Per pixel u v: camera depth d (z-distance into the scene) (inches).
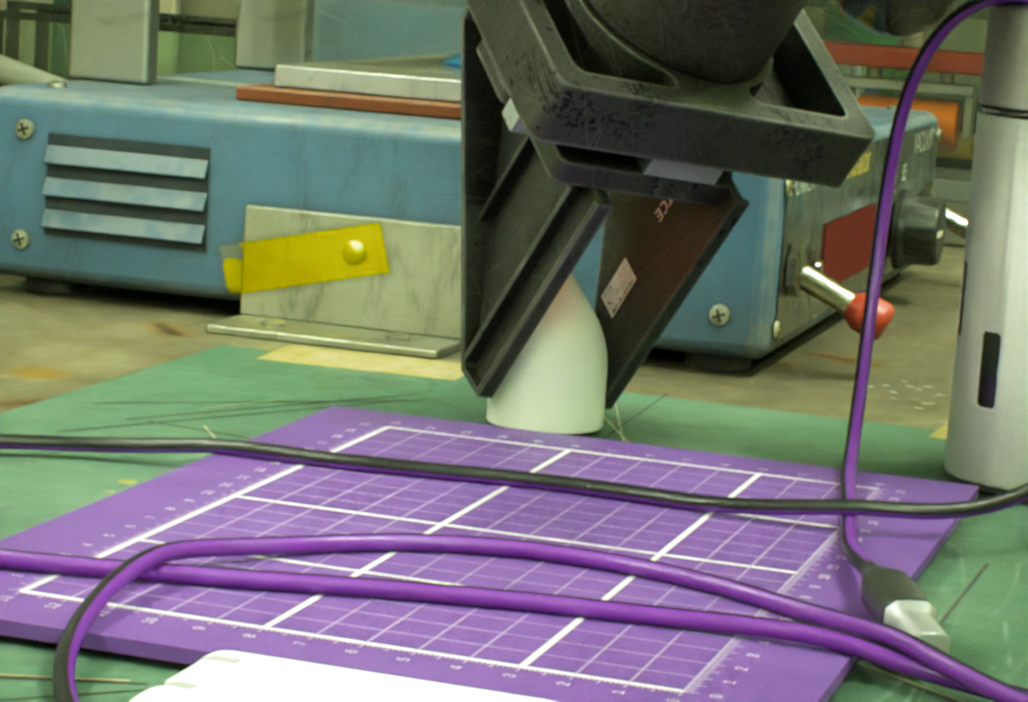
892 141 27.50
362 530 22.30
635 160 26.53
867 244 38.73
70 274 35.36
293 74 35.69
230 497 23.22
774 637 19.50
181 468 24.30
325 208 34.11
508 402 27.94
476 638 19.11
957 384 26.74
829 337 36.98
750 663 18.95
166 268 34.89
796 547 22.79
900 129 27.44
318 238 34.06
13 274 35.71
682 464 26.12
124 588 19.84
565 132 25.39
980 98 26.45
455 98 35.04
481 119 27.90
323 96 35.18
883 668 19.73
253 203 34.40
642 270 28.18
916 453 28.55
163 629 18.78
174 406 28.30
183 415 27.83
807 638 19.39
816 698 18.17
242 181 34.41
